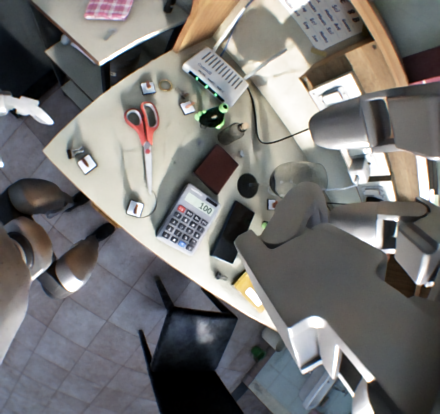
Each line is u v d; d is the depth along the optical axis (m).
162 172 0.407
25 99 0.180
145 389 1.088
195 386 0.700
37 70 0.538
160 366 0.714
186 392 0.643
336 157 0.544
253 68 0.470
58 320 0.831
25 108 0.187
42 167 0.792
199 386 0.709
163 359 0.722
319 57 0.330
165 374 0.723
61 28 0.244
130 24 0.328
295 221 0.052
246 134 0.509
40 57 0.490
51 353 0.774
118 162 0.361
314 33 0.285
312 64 0.357
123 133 0.361
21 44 0.342
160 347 0.721
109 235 0.995
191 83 0.425
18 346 0.651
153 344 1.133
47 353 0.758
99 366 0.935
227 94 0.441
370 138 0.062
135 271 1.082
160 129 0.399
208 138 0.456
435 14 0.092
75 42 0.277
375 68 0.201
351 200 0.638
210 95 0.452
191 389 0.672
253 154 0.523
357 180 0.327
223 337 0.872
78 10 0.250
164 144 0.405
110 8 0.277
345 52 0.222
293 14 0.271
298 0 0.234
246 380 1.532
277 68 0.427
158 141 0.398
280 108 0.539
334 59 0.239
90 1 0.245
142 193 0.389
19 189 0.295
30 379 0.644
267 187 0.551
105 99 0.334
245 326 1.516
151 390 1.111
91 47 0.295
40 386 0.674
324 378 0.872
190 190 0.420
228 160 0.469
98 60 0.310
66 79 0.791
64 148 0.303
